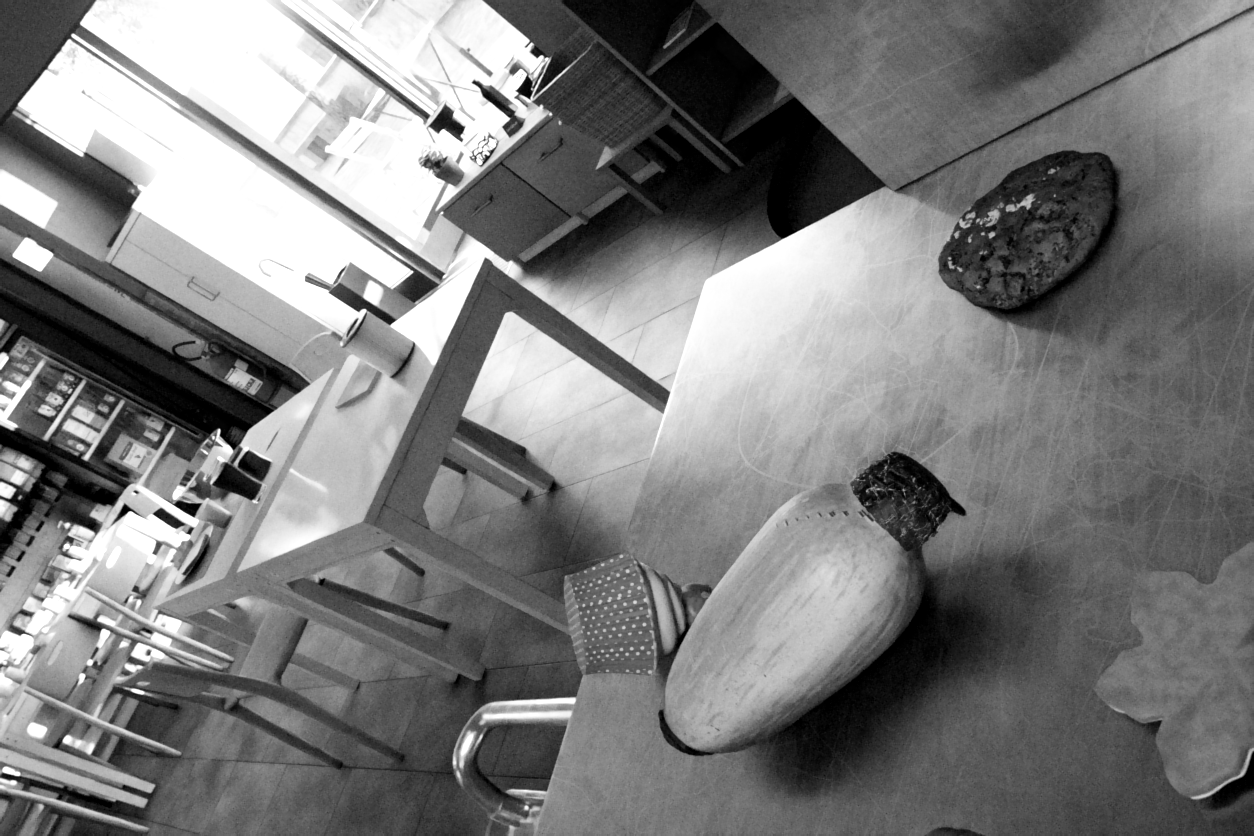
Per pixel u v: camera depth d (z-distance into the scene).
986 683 0.389
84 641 4.658
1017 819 0.350
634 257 3.637
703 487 0.617
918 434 0.493
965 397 0.481
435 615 3.333
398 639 2.707
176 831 4.248
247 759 4.030
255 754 3.987
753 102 3.212
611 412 3.105
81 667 4.622
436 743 2.855
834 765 0.425
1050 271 0.468
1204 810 0.306
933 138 0.582
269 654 3.002
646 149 3.822
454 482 3.857
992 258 0.491
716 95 3.300
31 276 6.708
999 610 0.402
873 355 0.554
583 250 4.114
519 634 2.813
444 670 2.938
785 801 0.436
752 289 0.702
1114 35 0.498
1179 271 0.421
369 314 2.288
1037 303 0.476
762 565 0.412
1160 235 0.440
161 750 4.748
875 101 0.571
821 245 0.661
